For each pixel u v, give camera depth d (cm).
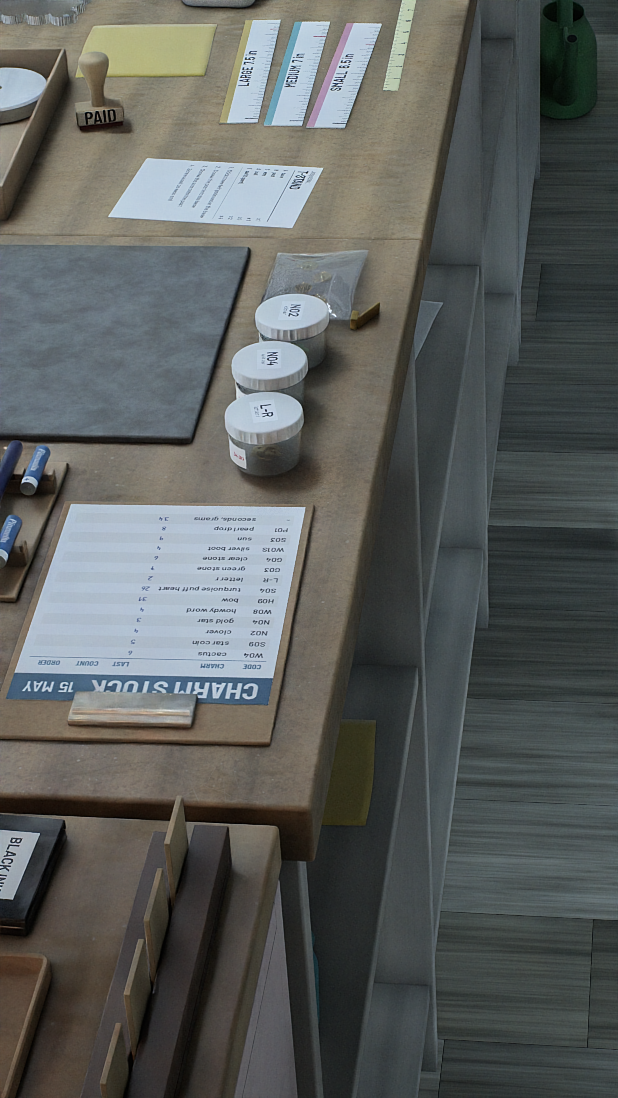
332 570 141.7
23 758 128.7
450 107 197.4
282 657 134.4
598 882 248.0
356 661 199.4
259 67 204.4
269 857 121.1
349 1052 163.2
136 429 155.2
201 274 172.5
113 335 165.7
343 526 145.5
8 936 117.3
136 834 123.0
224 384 160.5
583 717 270.7
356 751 189.8
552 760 264.7
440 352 241.8
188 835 122.8
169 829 114.5
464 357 240.8
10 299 170.9
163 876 112.4
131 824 123.7
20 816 122.8
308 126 193.8
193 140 193.0
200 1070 109.3
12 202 184.4
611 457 315.5
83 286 172.0
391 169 186.5
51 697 132.4
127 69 205.6
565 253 363.9
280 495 148.8
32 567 143.7
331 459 151.9
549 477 312.3
